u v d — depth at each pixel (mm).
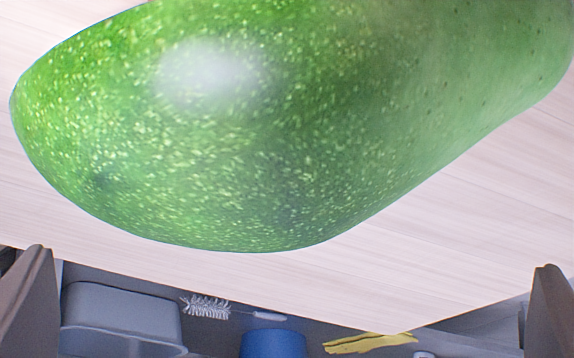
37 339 120
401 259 343
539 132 253
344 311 401
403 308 395
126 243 335
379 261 345
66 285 2547
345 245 332
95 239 333
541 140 258
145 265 355
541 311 118
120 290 2545
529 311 125
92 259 351
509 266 348
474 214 305
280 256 343
